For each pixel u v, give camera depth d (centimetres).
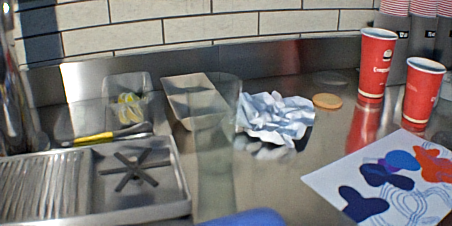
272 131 63.2
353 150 62.2
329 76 94.4
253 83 90.2
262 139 64.1
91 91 82.5
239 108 68.0
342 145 63.8
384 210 47.7
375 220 46.0
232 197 52.0
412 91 66.3
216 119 68.9
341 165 58.2
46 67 76.7
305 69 96.3
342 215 47.6
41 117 75.3
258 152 62.6
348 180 54.5
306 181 54.7
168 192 52.2
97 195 51.3
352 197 50.8
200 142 65.8
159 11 80.8
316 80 91.8
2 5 39.5
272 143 65.1
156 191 52.4
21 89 56.9
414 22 87.2
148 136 63.4
